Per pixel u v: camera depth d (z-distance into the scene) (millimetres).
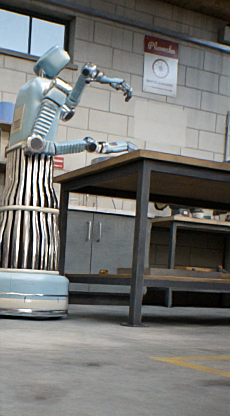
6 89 4779
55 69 2625
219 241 5834
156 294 5547
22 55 4786
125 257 4658
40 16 4995
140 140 5362
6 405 793
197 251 5724
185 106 5558
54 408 788
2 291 2508
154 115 5405
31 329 2040
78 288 4493
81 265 4492
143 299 5485
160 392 944
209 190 3086
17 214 2557
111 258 4603
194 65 5569
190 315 3629
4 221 2600
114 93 5214
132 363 1278
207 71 5644
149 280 2437
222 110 5748
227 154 5812
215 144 5737
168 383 1036
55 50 2611
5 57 4757
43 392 898
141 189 2392
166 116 5463
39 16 4991
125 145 2628
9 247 2569
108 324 2475
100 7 5101
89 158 5147
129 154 2417
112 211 4549
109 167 2601
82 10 4976
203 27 5587
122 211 4588
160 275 2720
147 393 930
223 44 5682
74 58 5024
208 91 5661
